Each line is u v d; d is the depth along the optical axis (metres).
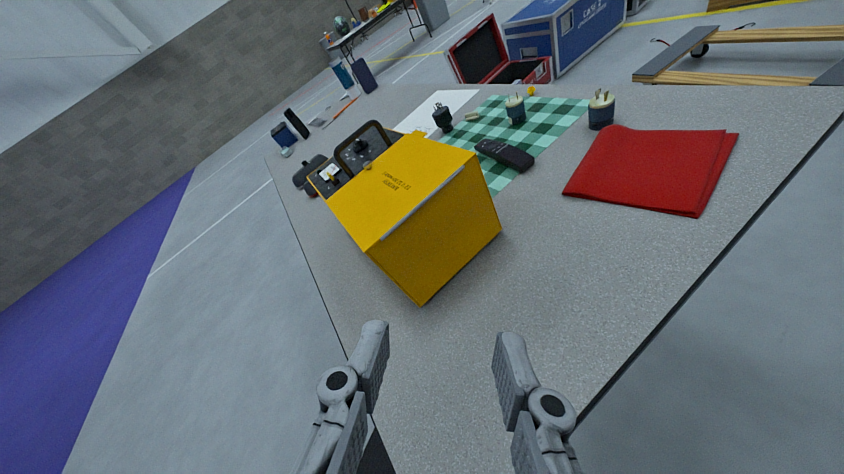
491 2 4.378
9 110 6.136
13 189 6.596
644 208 0.362
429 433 0.311
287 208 0.926
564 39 1.890
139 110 7.123
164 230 4.756
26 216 6.896
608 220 0.375
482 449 0.280
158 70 6.990
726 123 0.387
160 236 4.610
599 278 0.333
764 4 1.547
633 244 0.340
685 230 0.323
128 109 7.013
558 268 0.364
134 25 6.540
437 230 0.360
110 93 6.737
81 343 3.086
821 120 0.332
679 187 0.351
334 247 0.643
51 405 2.438
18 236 6.974
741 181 0.330
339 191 0.443
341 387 0.102
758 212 0.303
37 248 7.246
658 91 0.486
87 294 4.369
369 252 0.316
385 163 0.431
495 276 0.400
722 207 0.321
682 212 0.336
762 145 0.345
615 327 0.294
